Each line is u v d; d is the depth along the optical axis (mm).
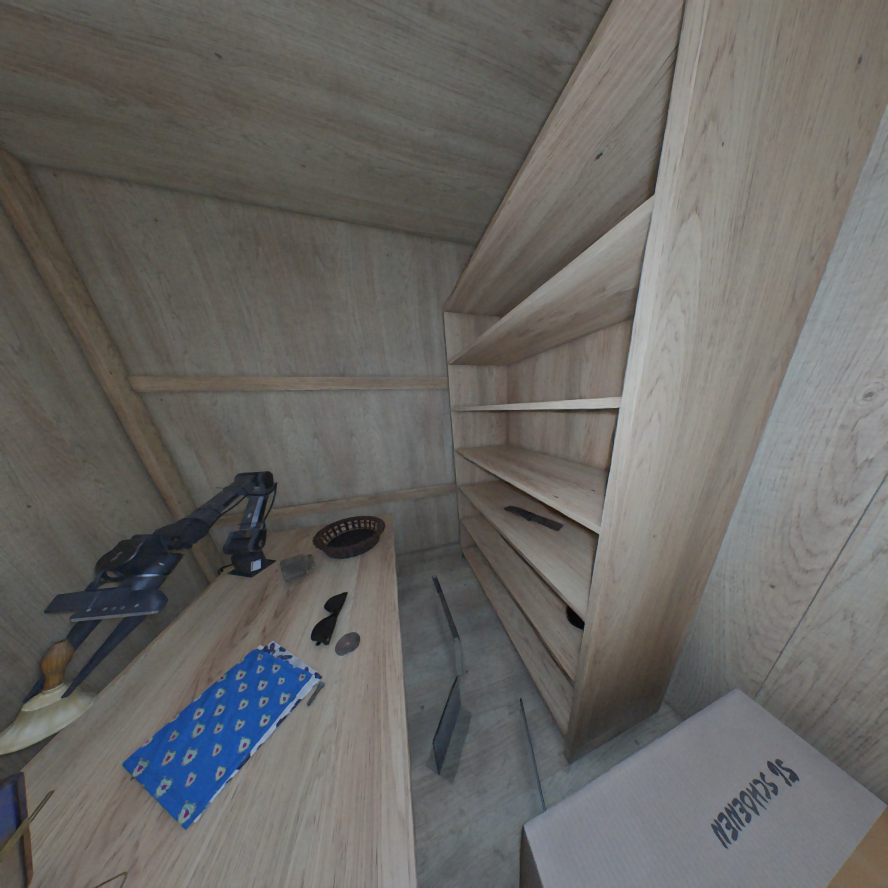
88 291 691
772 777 327
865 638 323
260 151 594
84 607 372
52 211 632
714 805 306
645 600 399
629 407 263
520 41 432
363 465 1089
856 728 342
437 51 440
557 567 522
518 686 665
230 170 637
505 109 529
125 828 276
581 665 419
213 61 442
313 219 794
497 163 646
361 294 896
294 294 836
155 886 241
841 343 306
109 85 468
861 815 295
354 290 886
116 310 718
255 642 498
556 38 430
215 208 720
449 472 1239
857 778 348
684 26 178
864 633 324
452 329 892
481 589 1026
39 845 267
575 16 406
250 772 316
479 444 1074
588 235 503
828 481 332
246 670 441
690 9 173
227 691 408
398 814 279
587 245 534
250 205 740
